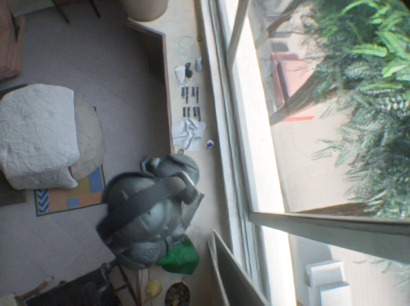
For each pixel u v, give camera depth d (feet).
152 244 1.625
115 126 6.796
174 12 4.705
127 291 5.877
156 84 7.078
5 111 4.750
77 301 4.413
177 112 4.237
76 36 7.464
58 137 4.958
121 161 6.584
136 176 1.263
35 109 4.833
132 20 4.662
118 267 6.002
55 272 5.940
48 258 6.014
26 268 5.939
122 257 1.528
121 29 7.508
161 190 1.116
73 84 7.080
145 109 6.909
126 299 5.834
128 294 5.862
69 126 5.210
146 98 6.981
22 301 4.439
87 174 6.257
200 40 4.527
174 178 1.249
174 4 4.753
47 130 4.855
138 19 4.537
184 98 4.286
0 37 6.110
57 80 7.113
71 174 5.762
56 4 6.640
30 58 7.303
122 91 7.027
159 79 7.113
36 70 7.200
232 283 1.842
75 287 4.474
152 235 1.130
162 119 6.848
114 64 7.222
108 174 6.506
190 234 3.805
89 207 6.315
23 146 4.698
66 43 7.409
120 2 4.070
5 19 5.957
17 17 6.631
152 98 6.982
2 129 4.663
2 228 6.151
